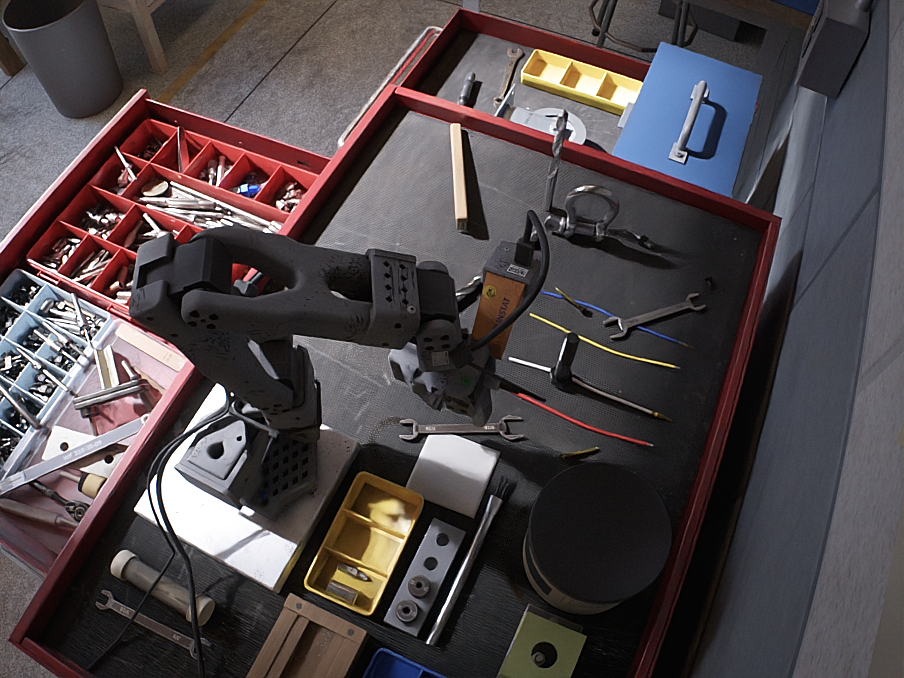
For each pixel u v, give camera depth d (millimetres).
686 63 1053
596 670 513
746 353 629
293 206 904
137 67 2382
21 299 827
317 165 900
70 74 2083
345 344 656
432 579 538
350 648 500
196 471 503
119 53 2427
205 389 632
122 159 901
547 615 528
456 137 772
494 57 1240
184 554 523
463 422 617
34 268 839
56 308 827
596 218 730
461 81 1207
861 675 268
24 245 836
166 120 963
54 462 694
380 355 650
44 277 818
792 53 1393
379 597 527
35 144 2201
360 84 2310
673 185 731
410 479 590
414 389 505
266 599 541
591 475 511
